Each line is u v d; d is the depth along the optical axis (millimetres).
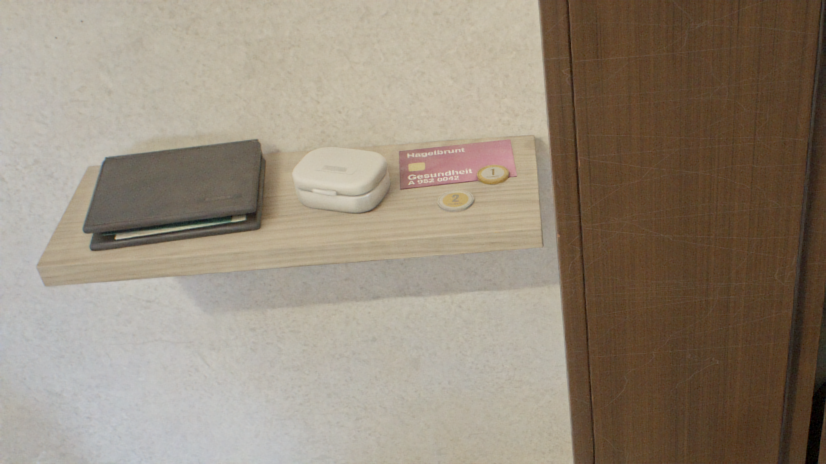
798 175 684
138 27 778
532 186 806
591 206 681
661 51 621
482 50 818
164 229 755
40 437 1006
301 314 952
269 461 1057
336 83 821
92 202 761
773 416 815
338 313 955
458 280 947
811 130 667
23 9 762
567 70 629
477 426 1058
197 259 750
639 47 618
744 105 649
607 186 674
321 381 1001
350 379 1004
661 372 775
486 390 1031
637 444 818
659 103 642
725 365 778
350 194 768
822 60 653
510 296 964
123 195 768
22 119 812
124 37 782
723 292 736
